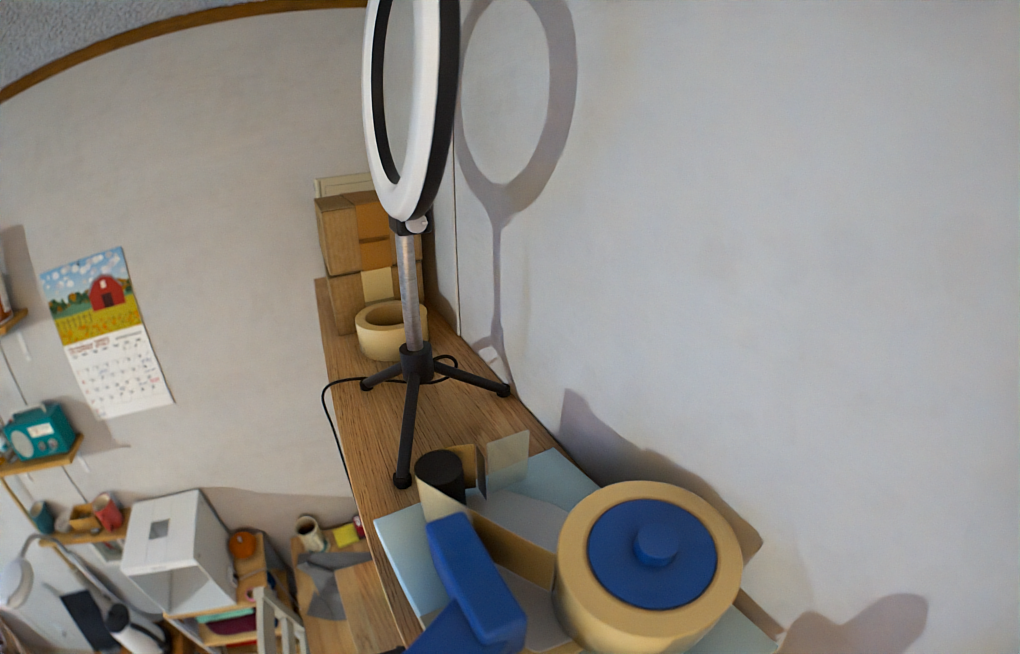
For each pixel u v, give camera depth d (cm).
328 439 108.1
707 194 19.2
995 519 6.3
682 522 20.4
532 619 19.7
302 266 86.4
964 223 7.7
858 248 12.4
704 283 20.8
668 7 16.9
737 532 20.9
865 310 12.7
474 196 46.4
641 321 26.2
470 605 16.2
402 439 35.6
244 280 80.4
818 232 14.1
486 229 45.3
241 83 62.3
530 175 34.5
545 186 32.8
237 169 70.0
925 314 10.1
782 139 14.3
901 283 10.9
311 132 74.9
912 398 10.9
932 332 9.8
